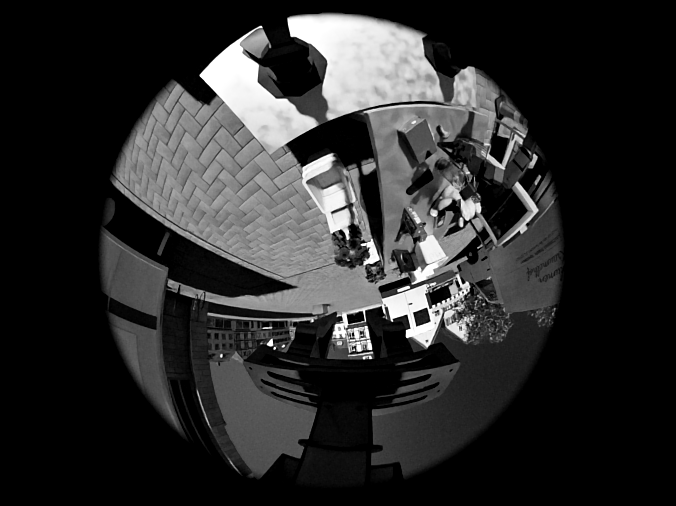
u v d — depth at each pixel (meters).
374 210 1.268
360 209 1.239
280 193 0.921
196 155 0.394
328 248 1.814
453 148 0.170
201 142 0.347
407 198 0.495
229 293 3.270
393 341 0.075
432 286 7.983
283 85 0.155
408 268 0.888
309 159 0.641
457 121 0.147
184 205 0.645
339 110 0.266
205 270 1.745
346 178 0.541
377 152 0.311
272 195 0.923
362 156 0.745
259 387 0.058
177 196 0.533
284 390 0.054
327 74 0.145
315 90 0.194
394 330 0.081
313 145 0.640
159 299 0.466
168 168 0.306
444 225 0.737
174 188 0.462
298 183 0.878
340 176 0.741
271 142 0.329
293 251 1.731
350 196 0.681
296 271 2.373
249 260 1.737
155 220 0.523
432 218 0.648
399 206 0.539
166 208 0.535
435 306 6.707
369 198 1.116
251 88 0.131
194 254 1.270
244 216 1.027
